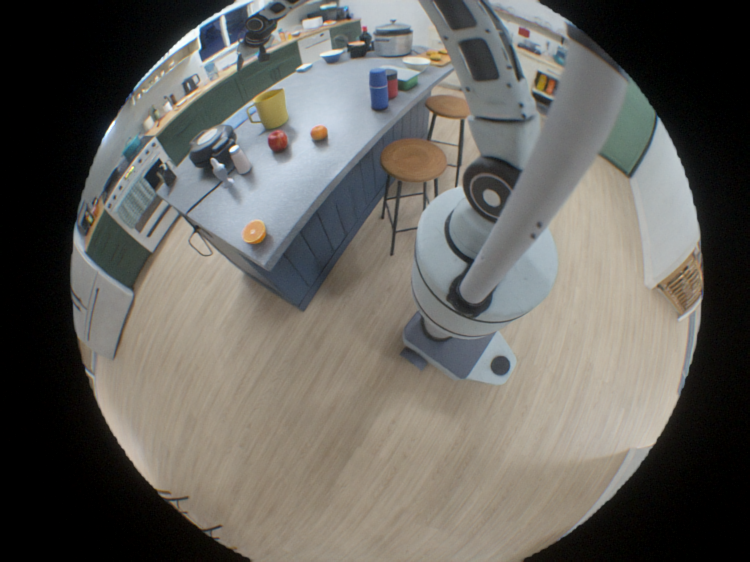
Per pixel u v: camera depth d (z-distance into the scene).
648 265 1.472
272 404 1.301
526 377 1.310
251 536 0.816
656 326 1.307
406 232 1.730
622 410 1.094
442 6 0.167
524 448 1.129
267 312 1.534
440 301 0.533
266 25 0.268
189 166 0.856
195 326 1.501
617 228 1.720
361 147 0.792
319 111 0.918
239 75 1.654
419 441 1.206
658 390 1.044
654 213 1.441
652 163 1.390
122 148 1.124
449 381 1.336
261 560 0.605
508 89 0.227
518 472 1.064
